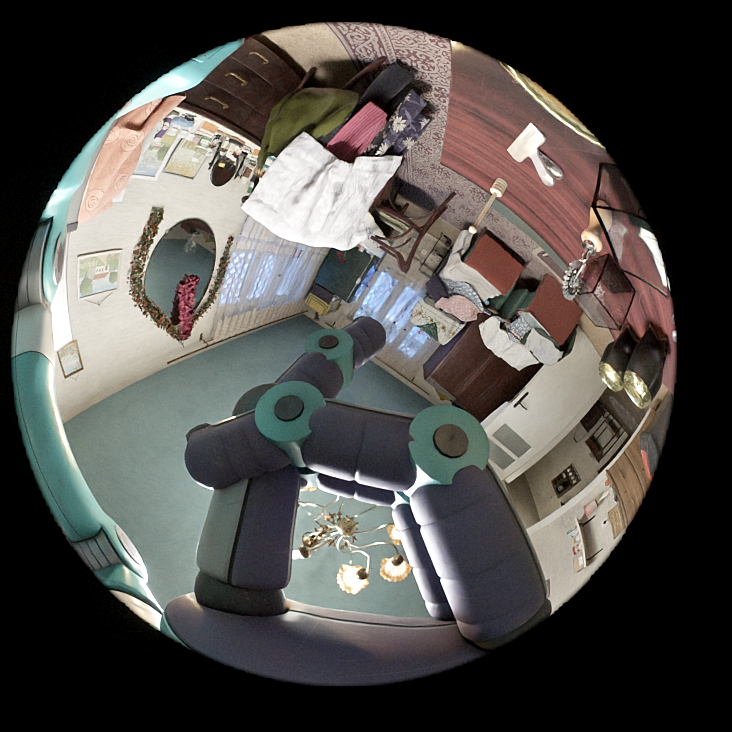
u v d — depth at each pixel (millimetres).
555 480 2454
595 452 1749
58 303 135
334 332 68
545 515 2158
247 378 2011
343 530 804
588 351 1333
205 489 1030
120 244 655
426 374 3142
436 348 3460
